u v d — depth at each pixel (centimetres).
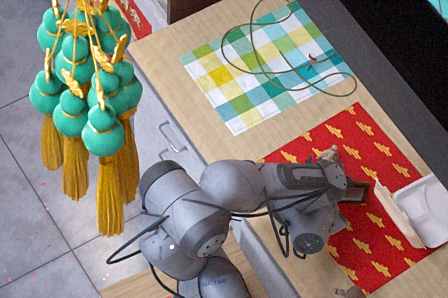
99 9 119.7
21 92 429.7
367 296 303.7
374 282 305.6
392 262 308.7
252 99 330.8
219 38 340.3
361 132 327.4
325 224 279.7
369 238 311.7
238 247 318.6
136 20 367.5
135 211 408.6
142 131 367.7
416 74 38.0
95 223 405.7
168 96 330.0
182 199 244.7
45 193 410.3
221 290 270.8
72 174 142.5
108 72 125.1
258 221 312.5
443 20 39.1
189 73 334.0
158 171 248.1
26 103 427.5
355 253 309.4
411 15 39.1
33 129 422.4
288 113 329.3
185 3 343.7
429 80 37.9
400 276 306.9
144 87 344.6
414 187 316.6
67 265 397.6
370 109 331.3
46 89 131.9
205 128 325.6
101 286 394.5
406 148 325.7
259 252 321.0
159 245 250.8
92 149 126.0
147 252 252.1
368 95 333.5
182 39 339.6
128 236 403.9
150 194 248.0
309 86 332.9
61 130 132.4
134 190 143.0
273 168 260.4
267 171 259.1
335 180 273.2
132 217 407.5
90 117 123.9
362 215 314.9
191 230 242.3
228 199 248.9
